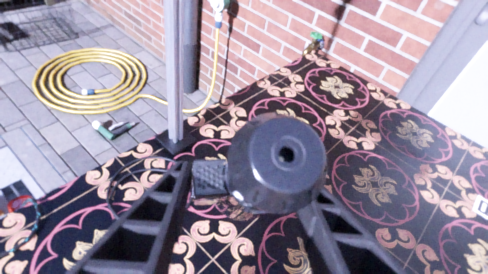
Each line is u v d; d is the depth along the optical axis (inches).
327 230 3.48
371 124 29.34
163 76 78.97
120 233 3.24
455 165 27.20
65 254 17.29
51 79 71.01
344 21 44.04
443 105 45.87
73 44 82.51
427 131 29.93
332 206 3.97
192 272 17.65
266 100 29.39
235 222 20.21
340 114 29.66
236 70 64.70
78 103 67.92
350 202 22.71
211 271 17.85
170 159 22.65
